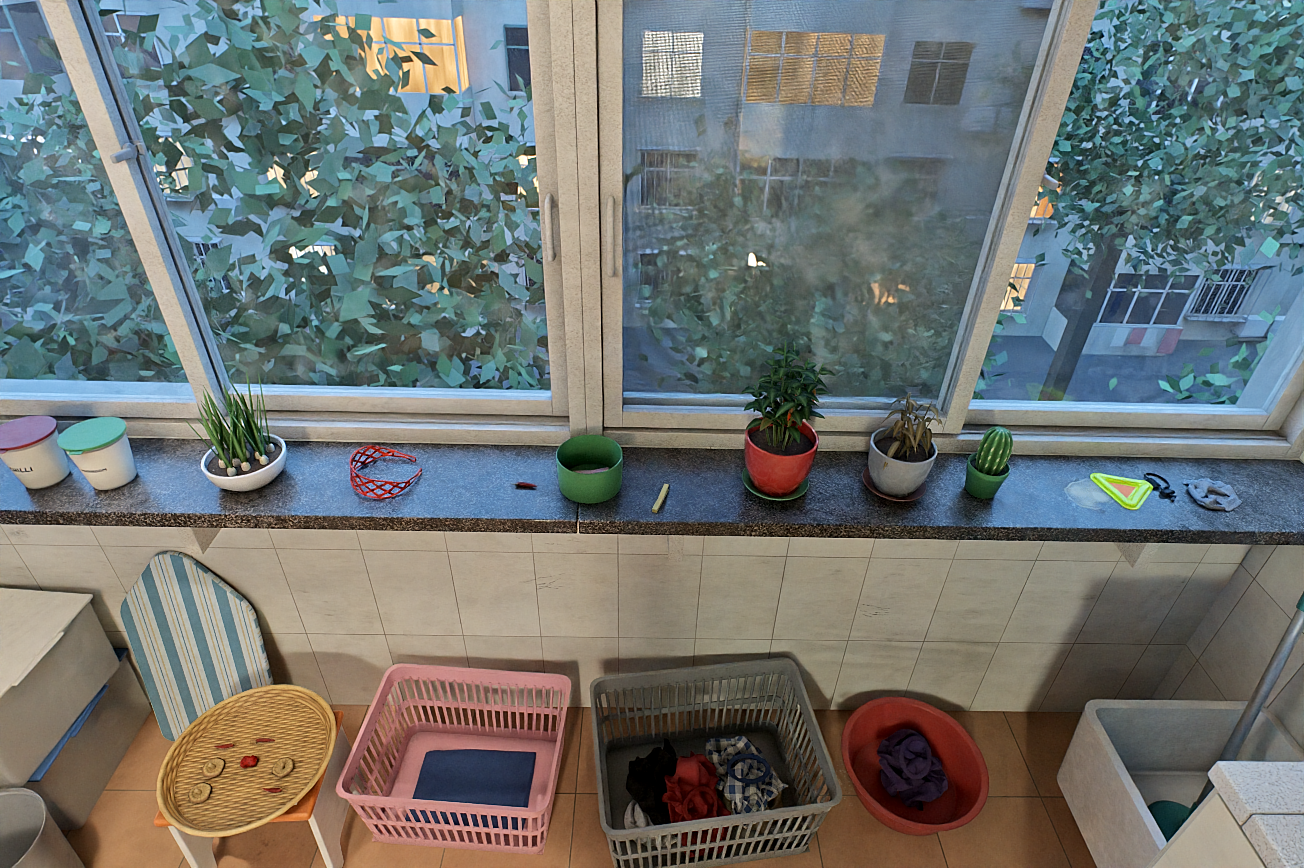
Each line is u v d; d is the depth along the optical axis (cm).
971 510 144.7
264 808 152.2
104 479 140.0
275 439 148.4
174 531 168.9
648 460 154.8
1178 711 168.1
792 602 184.5
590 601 183.6
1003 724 208.0
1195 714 168.7
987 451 142.7
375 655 194.7
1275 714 167.4
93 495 140.5
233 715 169.3
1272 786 100.8
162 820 150.2
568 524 139.4
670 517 140.4
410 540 171.2
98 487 141.1
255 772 158.4
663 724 204.7
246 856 173.2
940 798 189.4
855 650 195.3
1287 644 147.4
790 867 174.9
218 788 155.3
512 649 193.8
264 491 143.0
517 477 148.8
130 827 177.8
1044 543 173.6
